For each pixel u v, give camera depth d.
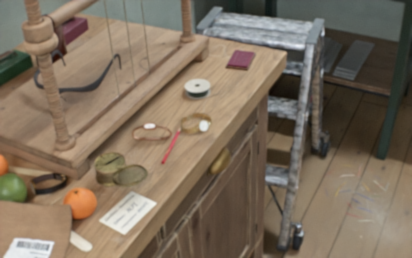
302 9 3.405
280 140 2.532
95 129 1.031
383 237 1.990
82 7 0.920
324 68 2.422
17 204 0.896
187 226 1.160
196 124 1.122
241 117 1.182
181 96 1.216
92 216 0.909
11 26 1.461
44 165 1.017
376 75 2.370
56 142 0.980
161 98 1.213
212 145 1.069
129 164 1.022
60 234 0.863
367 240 1.984
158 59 1.256
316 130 2.279
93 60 1.271
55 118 0.944
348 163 2.366
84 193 0.887
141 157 1.039
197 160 1.024
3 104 1.127
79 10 0.915
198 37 1.344
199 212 1.204
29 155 1.025
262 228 1.751
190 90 1.196
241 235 1.579
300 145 1.789
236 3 2.388
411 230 2.009
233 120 1.142
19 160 1.048
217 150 1.101
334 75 2.385
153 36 1.362
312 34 1.735
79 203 0.877
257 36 1.780
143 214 0.908
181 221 1.150
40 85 1.101
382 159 2.367
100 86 1.166
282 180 1.865
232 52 1.382
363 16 3.221
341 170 2.329
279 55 1.357
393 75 2.199
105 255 0.835
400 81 2.197
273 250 1.974
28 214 0.893
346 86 2.470
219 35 1.803
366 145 2.466
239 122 1.179
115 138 1.095
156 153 1.047
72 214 0.880
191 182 1.020
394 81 2.212
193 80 1.232
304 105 1.750
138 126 1.070
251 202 1.558
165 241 1.104
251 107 1.227
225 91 1.225
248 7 3.025
